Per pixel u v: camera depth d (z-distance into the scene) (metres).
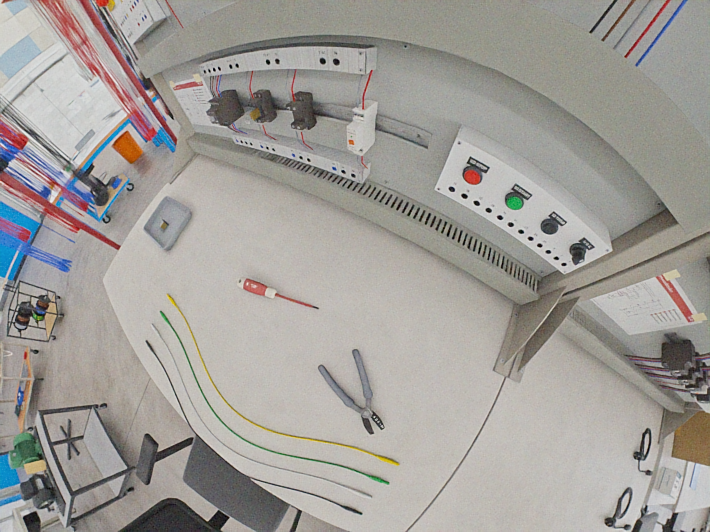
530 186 0.184
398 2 0.089
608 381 0.280
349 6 0.106
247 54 0.209
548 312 0.293
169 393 0.351
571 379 0.316
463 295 0.434
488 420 0.319
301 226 0.512
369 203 0.414
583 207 0.166
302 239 0.498
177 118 0.501
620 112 0.052
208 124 0.513
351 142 0.275
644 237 0.100
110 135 1.063
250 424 0.339
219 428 0.329
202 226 0.530
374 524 0.231
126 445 0.709
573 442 0.237
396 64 0.186
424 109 0.229
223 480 0.437
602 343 0.256
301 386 0.376
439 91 0.193
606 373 0.292
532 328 0.323
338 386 0.364
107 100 2.698
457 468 0.282
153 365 0.376
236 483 0.438
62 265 0.423
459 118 0.212
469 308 0.422
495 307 0.418
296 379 0.382
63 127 1.838
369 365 0.390
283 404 0.361
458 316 0.418
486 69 0.134
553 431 0.269
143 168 1.942
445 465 0.287
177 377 0.370
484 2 0.059
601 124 0.072
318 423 0.345
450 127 0.232
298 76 0.262
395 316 0.426
